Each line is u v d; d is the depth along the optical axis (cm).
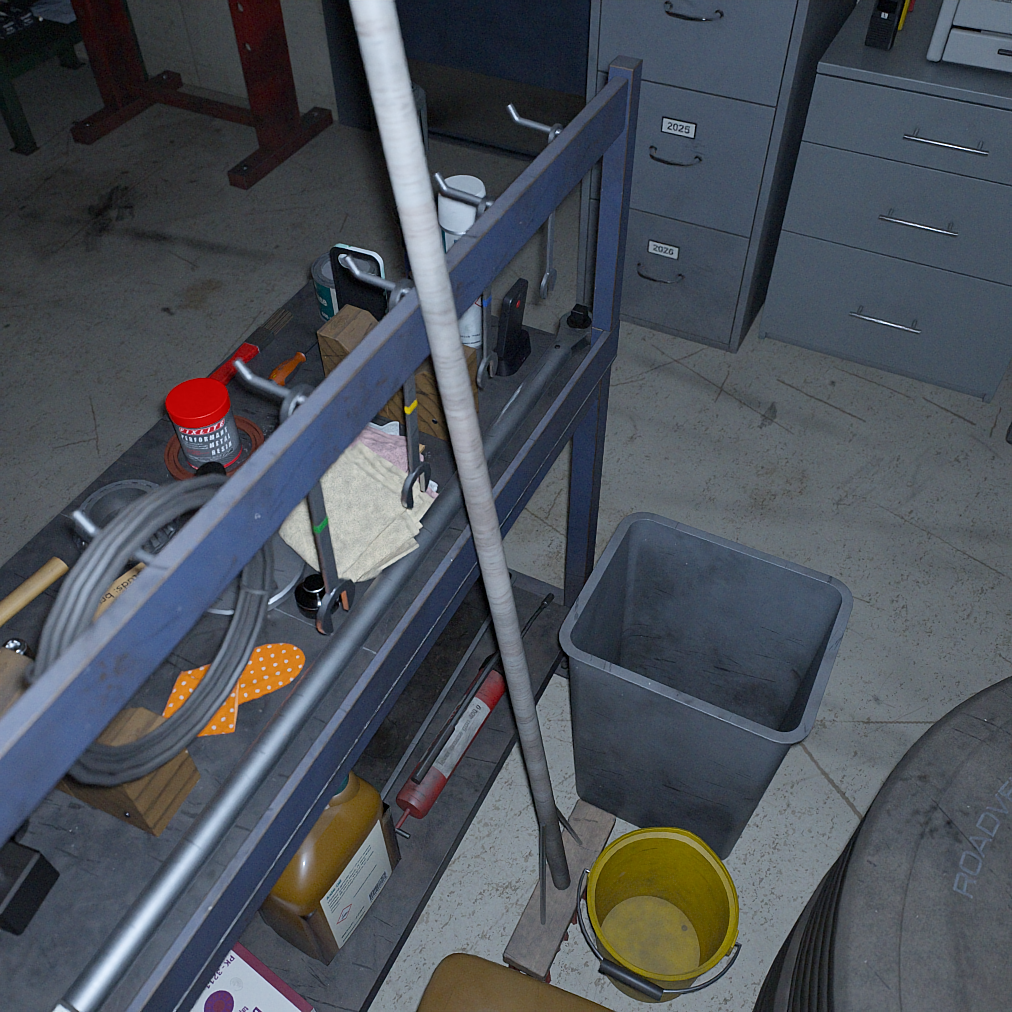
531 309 270.6
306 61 333.7
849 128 210.8
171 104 336.7
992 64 196.9
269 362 140.0
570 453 232.7
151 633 62.7
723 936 141.6
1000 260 214.9
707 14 201.6
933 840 104.9
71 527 119.5
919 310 231.7
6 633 109.1
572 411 129.7
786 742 126.3
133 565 115.4
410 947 157.8
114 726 90.6
